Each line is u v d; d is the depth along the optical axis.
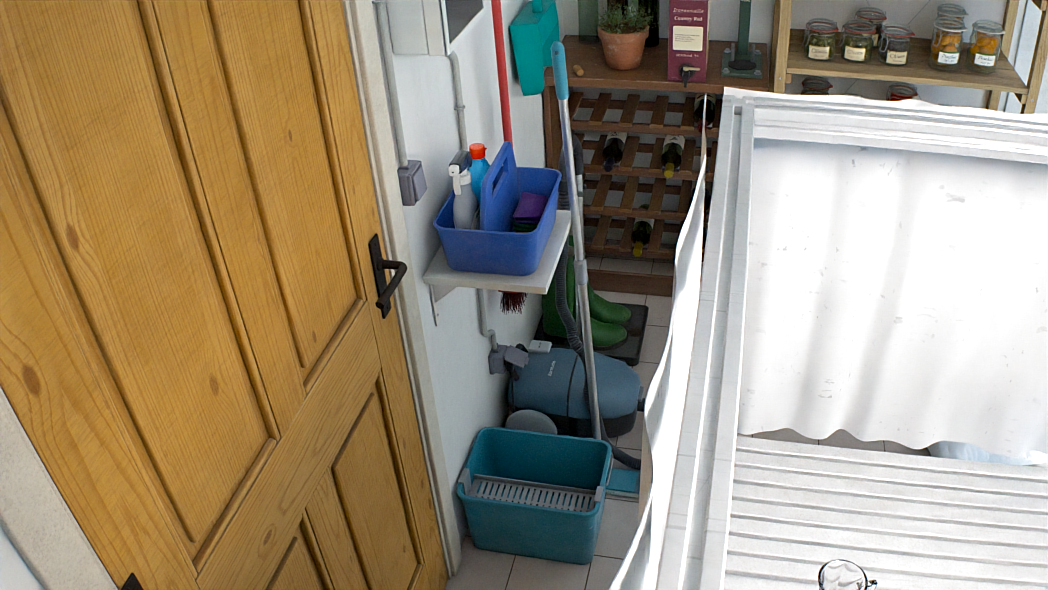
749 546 1.219
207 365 1.055
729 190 0.885
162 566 0.975
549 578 2.191
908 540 1.197
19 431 0.732
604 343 2.859
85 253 0.817
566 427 2.524
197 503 1.051
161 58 0.898
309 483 1.360
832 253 1.187
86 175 0.806
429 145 1.773
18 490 0.719
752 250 1.208
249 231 1.119
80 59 0.776
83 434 0.827
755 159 1.127
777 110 1.023
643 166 3.263
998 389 1.257
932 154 1.057
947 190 1.083
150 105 0.893
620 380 2.494
